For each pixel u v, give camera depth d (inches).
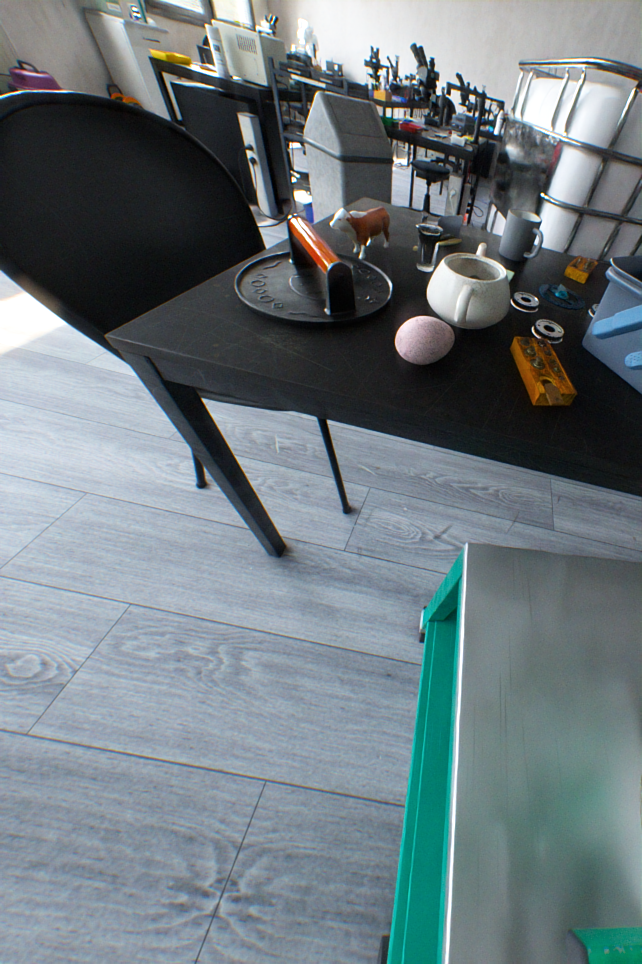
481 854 9.10
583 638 13.51
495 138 132.34
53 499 30.97
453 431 13.27
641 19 163.46
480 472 43.89
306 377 12.91
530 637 13.13
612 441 14.14
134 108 21.73
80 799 20.00
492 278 19.65
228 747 22.67
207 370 12.80
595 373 17.82
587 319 22.66
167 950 17.37
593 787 10.51
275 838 20.50
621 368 17.62
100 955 16.92
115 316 20.89
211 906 18.49
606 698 12.24
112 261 21.06
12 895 17.52
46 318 46.67
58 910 17.50
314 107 60.53
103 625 25.63
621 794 10.53
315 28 182.42
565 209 52.96
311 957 18.07
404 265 22.48
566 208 51.51
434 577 33.33
